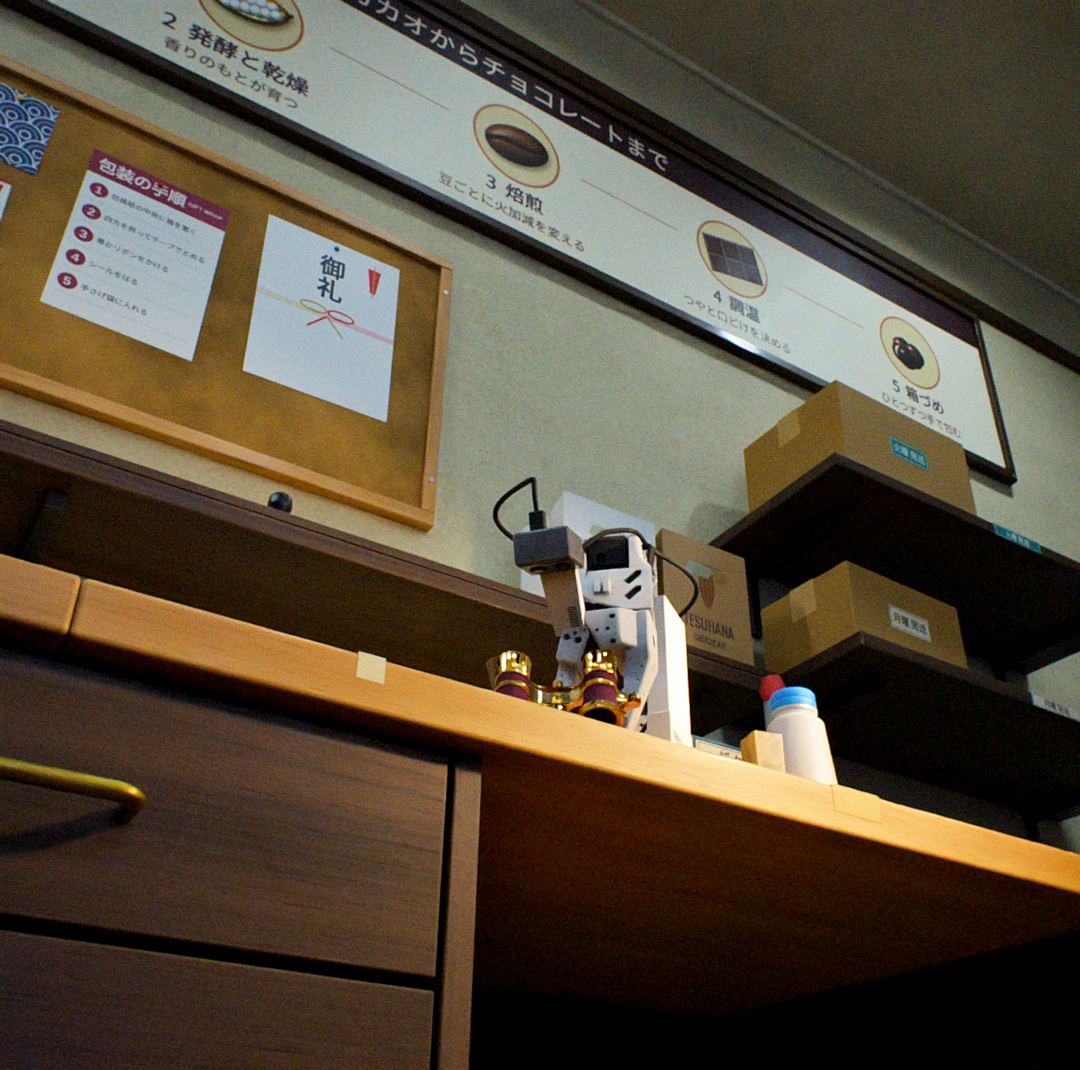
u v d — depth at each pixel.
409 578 1.273
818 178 2.633
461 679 1.483
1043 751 1.780
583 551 0.903
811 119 2.647
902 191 2.810
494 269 1.886
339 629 1.373
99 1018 0.542
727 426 2.040
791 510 1.742
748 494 1.904
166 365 1.449
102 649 0.606
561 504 1.518
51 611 0.594
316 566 1.251
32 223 1.434
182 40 1.710
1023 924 1.037
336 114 1.822
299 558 1.238
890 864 0.895
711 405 2.041
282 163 1.731
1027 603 1.967
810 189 2.589
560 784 0.761
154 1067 0.546
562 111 2.167
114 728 0.605
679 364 2.043
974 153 2.719
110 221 1.498
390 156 1.848
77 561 1.251
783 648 1.685
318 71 1.844
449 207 1.861
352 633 1.381
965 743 1.759
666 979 1.256
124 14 1.670
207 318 1.515
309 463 1.501
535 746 0.721
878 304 2.497
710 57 2.517
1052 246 2.958
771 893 0.968
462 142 1.963
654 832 0.840
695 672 1.454
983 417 2.529
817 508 1.736
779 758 0.891
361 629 1.372
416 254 1.773
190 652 0.625
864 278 2.514
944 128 2.661
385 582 1.278
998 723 1.694
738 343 2.128
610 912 1.028
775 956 1.157
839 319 2.380
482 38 2.114
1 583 0.586
